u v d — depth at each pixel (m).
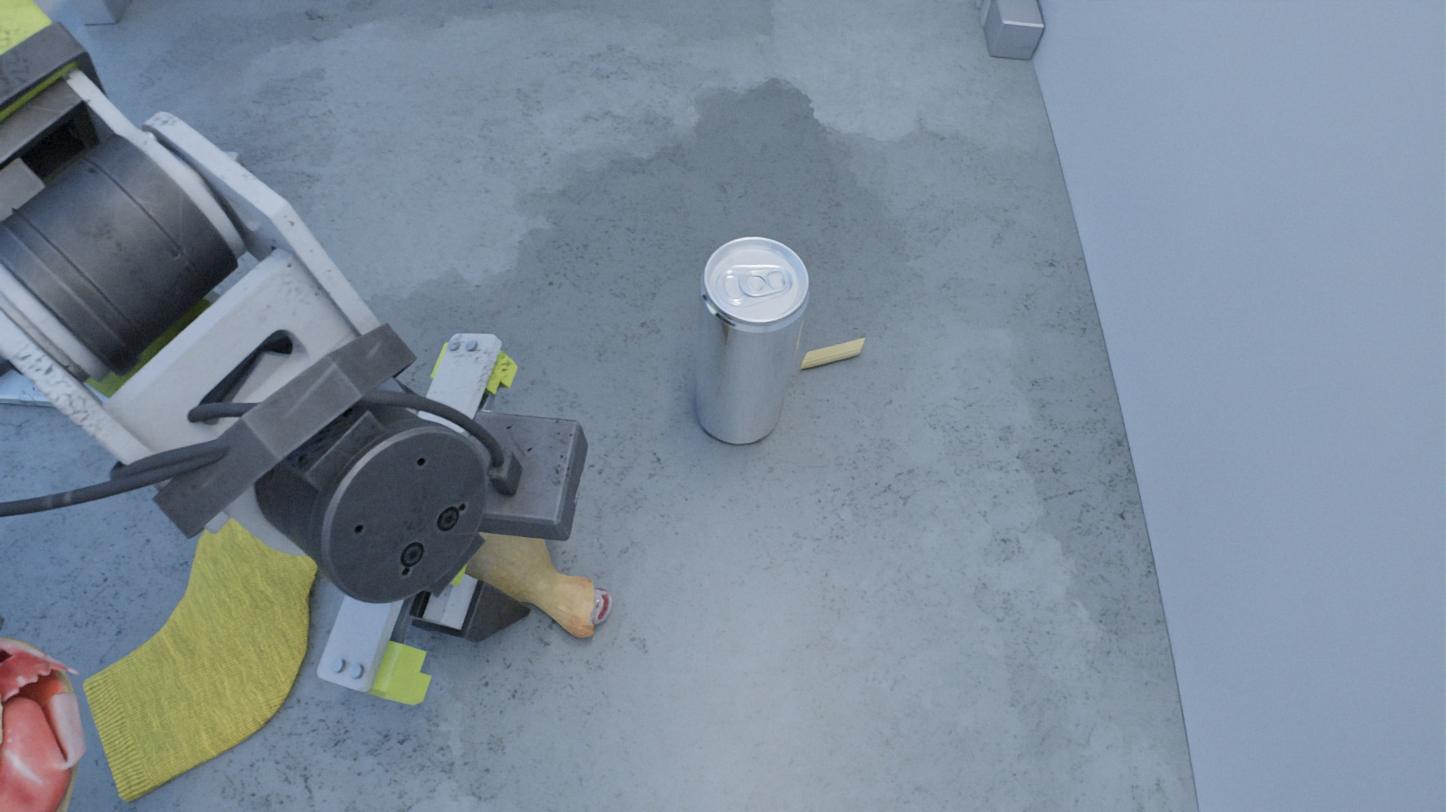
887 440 0.494
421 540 0.246
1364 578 0.303
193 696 0.389
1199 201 0.435
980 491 0.480
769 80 0.647
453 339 0.387
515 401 0.492
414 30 0.656
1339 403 0.324
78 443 0.460
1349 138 0.321
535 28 0.663
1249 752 0.362
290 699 0.400
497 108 0.615
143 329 0.225
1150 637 0.442
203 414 0.217
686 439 0.486
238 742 0.385
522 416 0.312
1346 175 0.323
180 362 0.214
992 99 0.652
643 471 0.474
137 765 0.371
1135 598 0.452
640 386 0.502
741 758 0.401
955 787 0.399
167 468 0.204
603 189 0.580
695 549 0.453
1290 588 0.347
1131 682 0.429
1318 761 0.316
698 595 0.440
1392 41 0.294
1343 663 0.309
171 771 0.373
